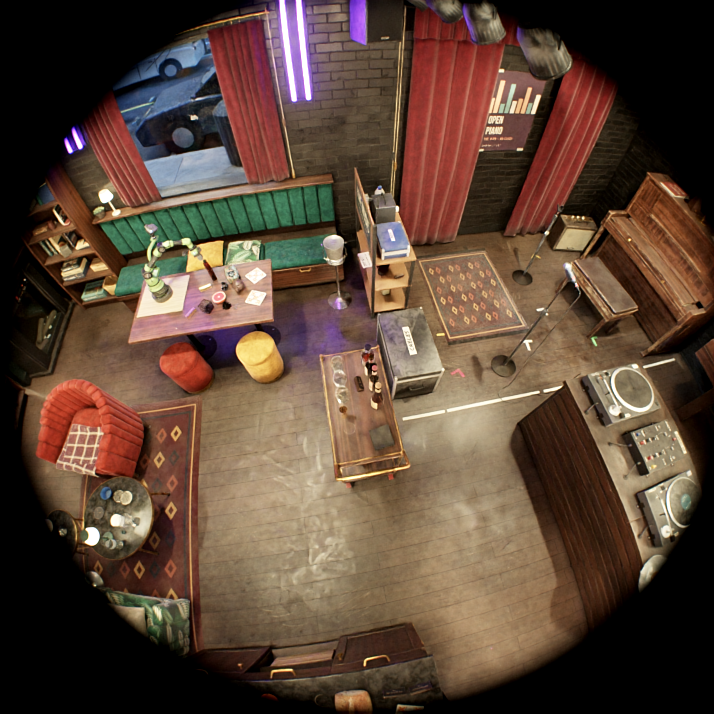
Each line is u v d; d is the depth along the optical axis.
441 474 2.624
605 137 3.207
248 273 2.788
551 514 2.439
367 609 2.116
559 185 3.514
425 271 3.827
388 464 2.487
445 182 3.280
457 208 3.590
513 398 2.977
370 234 2.616
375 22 1.835
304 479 2.600
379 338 3.083
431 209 3.574
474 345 3.286
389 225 2.884
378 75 2.453
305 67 2.264
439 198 3.450
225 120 4.439
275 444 2.749
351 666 1.393
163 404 2.921
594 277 3.121
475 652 1.944
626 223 3.206
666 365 3.159
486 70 2.358
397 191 3.478
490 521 2.427
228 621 2.041
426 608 2.116
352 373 2.222
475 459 2.686
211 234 3.360
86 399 2.365
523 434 2.782
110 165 2.470
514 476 2.607
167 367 2.633
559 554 2.277
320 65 2.312
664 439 1.769
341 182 3.264
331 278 3.604
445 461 2.679
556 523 2.400
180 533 2.348
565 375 3.104
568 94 2.588
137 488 2.126
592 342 3.312
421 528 2.409
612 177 3.712
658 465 1.687
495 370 3.121
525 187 3.495
